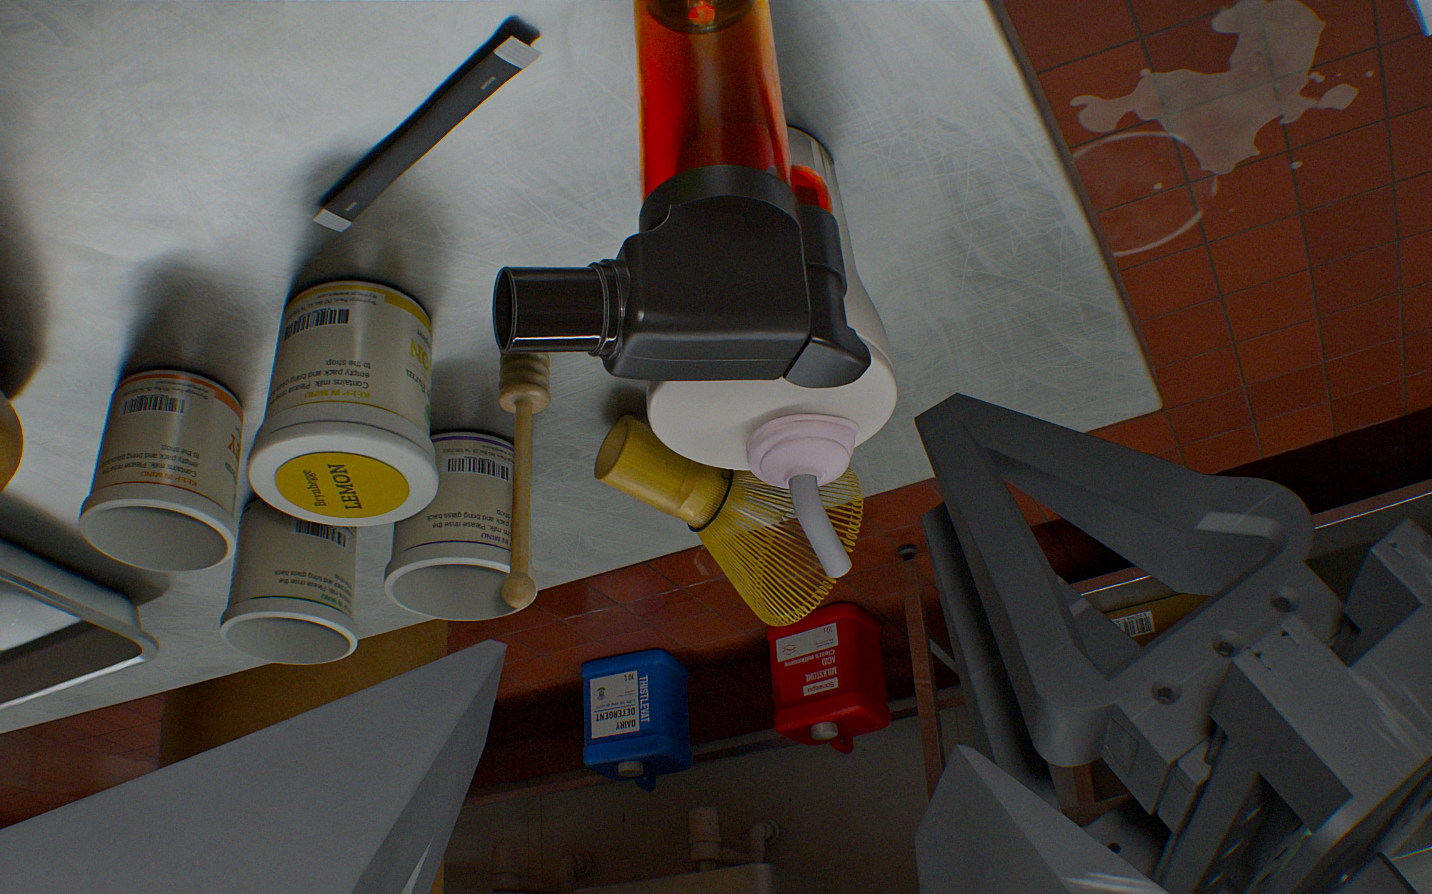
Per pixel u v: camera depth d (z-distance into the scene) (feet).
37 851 0.180
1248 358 7.029
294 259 1.505
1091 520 0.700
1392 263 6.270
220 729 7.057
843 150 1.400
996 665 0.812
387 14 1.192
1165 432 7.718
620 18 1.220
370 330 1.508
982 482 0.711
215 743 7.022
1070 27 4.866
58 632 2.442
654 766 10.133
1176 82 5.133
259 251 1.486
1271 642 0.460
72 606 2.113
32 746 12.198
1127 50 4.974
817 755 10.665
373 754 0.251
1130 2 4.746
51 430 1.796
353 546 2.045
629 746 9.916
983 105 1.345
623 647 10.214
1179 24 4.844
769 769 10.821
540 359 1.666
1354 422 7.743
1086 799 9.141
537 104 1.315
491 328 1.653
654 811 11.172
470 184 1.415
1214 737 0.524
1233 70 5.065
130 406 1.644
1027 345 1.749
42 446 1.833
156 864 0.189
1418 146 5.463
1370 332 6.840
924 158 1.416
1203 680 0.568
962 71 1.300
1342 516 7.481
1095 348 1.762
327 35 1.208
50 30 1.155
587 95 1.309
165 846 0.195
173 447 1.618
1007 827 0.303
